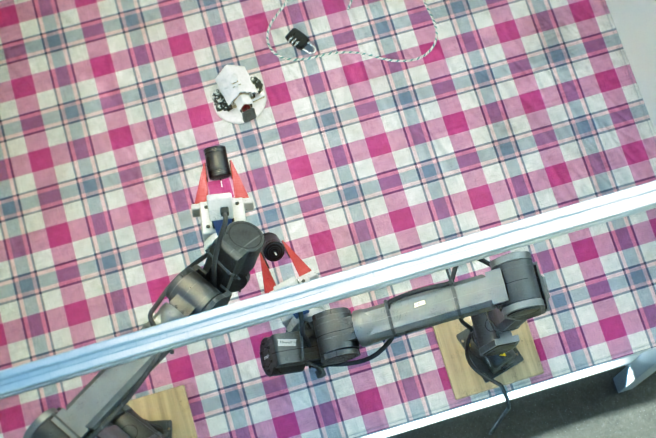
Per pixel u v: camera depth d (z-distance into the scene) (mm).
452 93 2165
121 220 2094
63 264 2071
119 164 2121
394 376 2028
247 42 2186
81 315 2048
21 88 2156
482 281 1622
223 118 2137
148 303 2055
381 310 1649
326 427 2004
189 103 2153
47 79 2161
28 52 2174
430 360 2036
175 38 2186
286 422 2005
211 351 2035
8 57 2171
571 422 2820
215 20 2196
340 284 999
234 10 2202
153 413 1995
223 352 2035
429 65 2179
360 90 2164
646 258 2089
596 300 2068
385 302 1641
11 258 2073
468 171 2126
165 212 2098
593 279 2078
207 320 989
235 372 2026
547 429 2815
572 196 2117
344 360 1690
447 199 2112
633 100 2166
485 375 2000
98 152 2126
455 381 2016
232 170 1834
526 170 2128
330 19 2200
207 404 2011
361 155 2131
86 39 2183
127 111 2147
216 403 2012
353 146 2136
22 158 2121
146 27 2191
